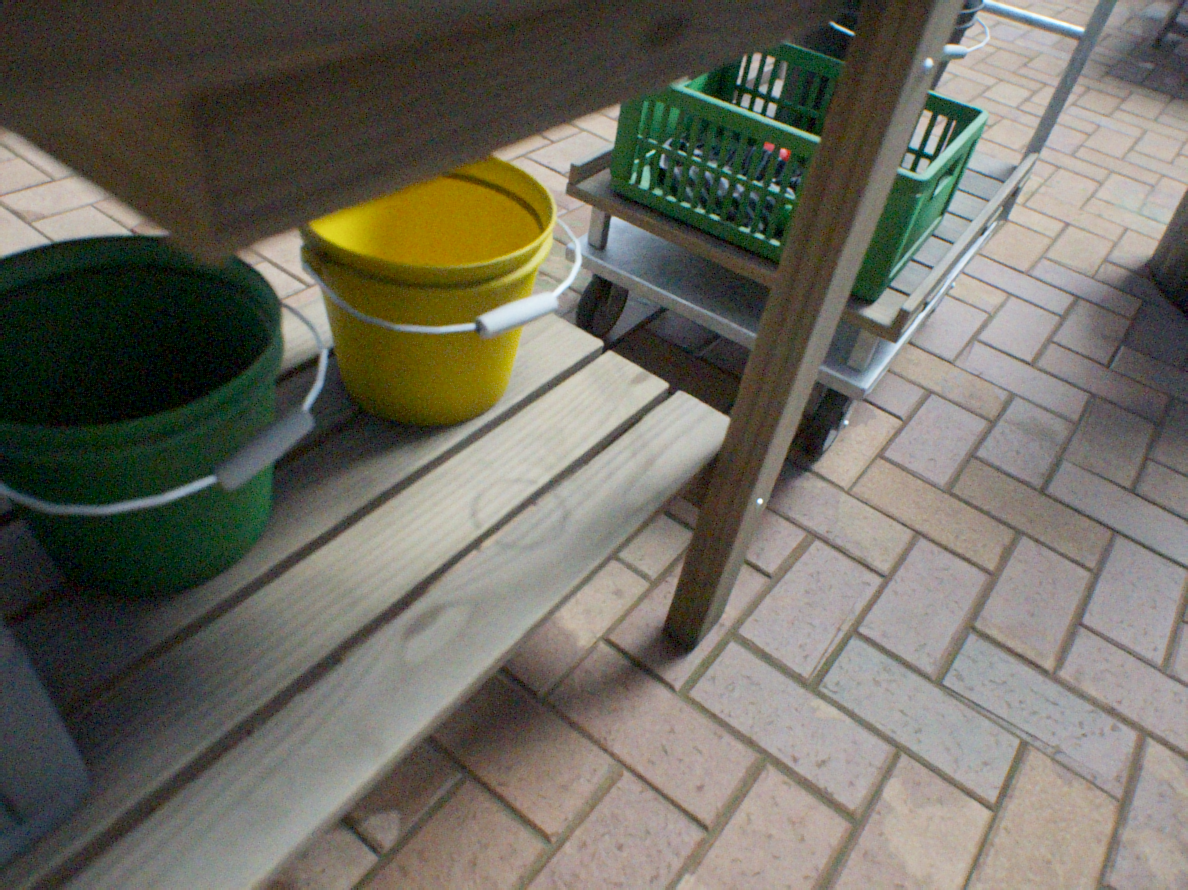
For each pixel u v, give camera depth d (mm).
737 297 1247
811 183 643
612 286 1354
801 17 530
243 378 549
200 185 262
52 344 653
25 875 500
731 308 1224
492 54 333
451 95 327
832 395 1212
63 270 635
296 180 289
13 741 455
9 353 625
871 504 1239
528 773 879
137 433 518
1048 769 962
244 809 543
